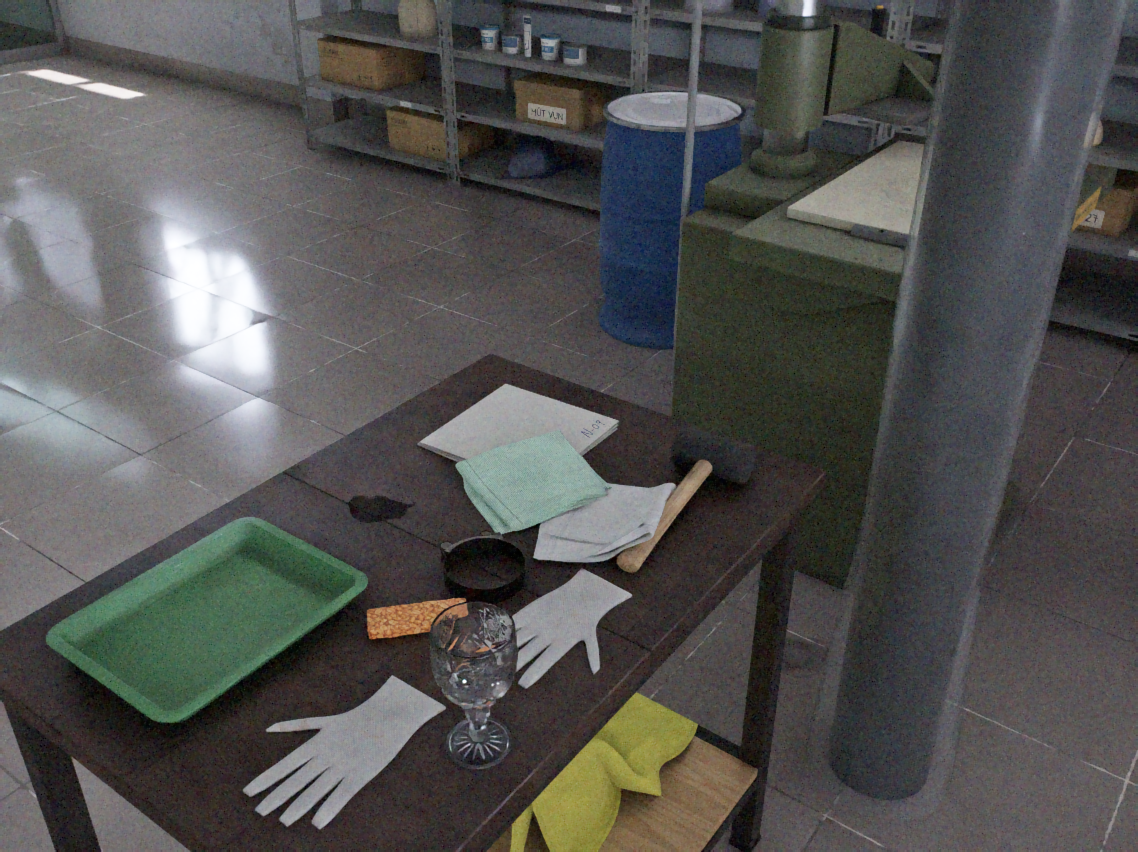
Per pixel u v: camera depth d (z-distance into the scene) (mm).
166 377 3528
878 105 2589
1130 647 2426
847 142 4503
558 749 1132
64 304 4018
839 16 4027
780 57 2368
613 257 3623
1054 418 3288
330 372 3556
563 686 1205
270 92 6545
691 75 2367
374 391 3444
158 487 2979
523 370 1852
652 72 4462
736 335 2469
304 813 1058
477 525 1466
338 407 3356
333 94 6082
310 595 1335
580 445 1625
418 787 1086
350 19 5444
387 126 5771
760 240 2160
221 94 6685
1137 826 2017
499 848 1711
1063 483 2986
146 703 1145
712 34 4667
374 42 5114
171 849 1974
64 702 1189
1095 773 2122
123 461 3094
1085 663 2382
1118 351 3669
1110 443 3165
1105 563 2683
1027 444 3160
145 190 5129
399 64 5364
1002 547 2739
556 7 5083
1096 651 2415
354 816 1056
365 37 5135
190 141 5821
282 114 6293
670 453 1622
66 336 3788
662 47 4836
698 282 2471
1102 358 3626
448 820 1051
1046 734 2206
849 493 2463
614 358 3638
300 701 1187
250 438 3200
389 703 1178
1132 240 3566
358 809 1063
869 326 2258
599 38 5012
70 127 6043
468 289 4134
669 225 3465
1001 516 2750
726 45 4649
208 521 1476
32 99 6557
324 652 1253
